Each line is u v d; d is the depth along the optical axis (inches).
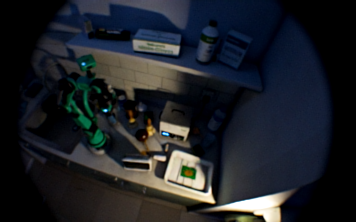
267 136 20.35
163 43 24.01
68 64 40.52
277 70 21.21
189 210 58.31
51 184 58.43
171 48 24.61
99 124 40.37
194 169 35.87
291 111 16.38
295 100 16.02
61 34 32.26
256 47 26.19
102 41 27.24
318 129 11.80
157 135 40.60
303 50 15.55
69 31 31.63
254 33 24.30
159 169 35.25
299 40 16.46
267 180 17.67
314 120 12.54
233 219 28.71
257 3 20.35
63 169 63.34
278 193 14.99
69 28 30.94
